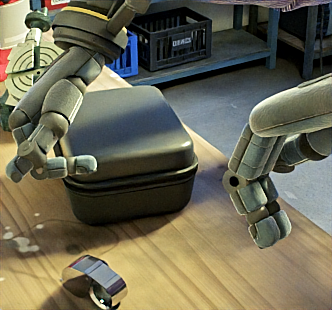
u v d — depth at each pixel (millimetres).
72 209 710
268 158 471
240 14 3403
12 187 775
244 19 3472
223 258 673
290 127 416
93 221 703
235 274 653
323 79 412
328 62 3366
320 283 642
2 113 889
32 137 576
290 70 3284
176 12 3179
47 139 577
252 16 3415
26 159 570
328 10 3173
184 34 3013
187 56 3079
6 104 872
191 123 2843
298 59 3394
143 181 690
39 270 657
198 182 785
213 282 644
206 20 3051
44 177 594
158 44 3197
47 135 577
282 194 2414
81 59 608
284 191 2430
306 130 453
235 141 2721
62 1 2657
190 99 3025
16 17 991
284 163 489
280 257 674
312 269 659
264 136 432
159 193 703
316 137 457
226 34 3385
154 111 751
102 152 680
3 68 1005
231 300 623
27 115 596
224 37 3352
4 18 980
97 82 1003
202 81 3178
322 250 683
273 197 478
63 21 614
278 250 683
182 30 3008
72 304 618
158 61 2997
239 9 3388
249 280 646
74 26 608
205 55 3118
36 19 920
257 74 3244
